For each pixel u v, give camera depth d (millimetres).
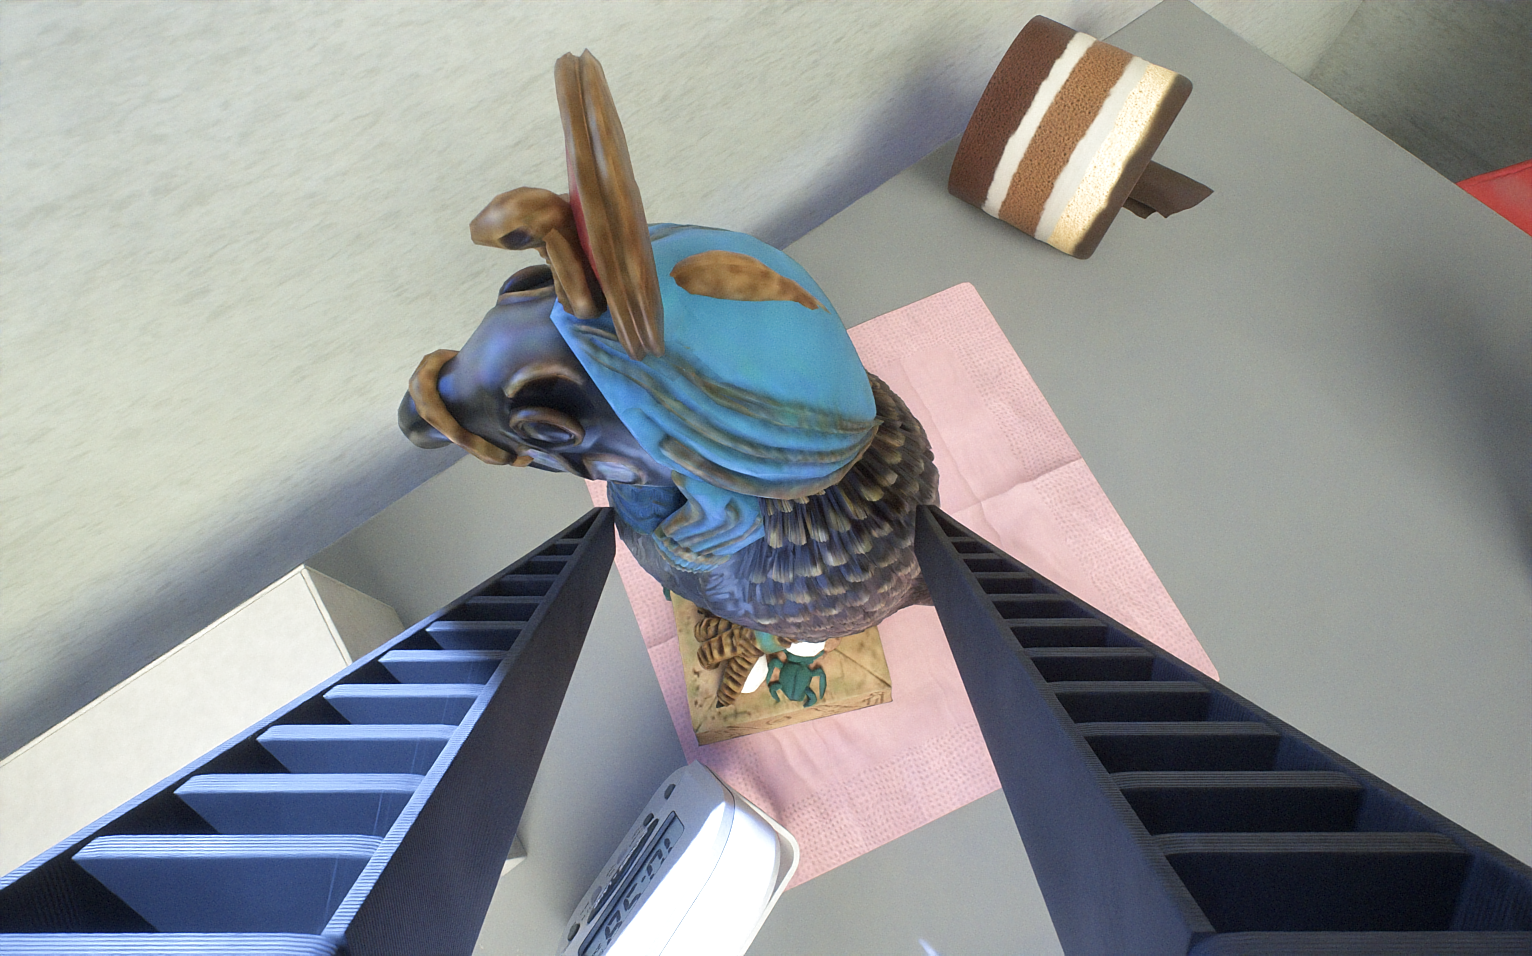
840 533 164
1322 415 365
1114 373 379
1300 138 429
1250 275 397
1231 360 379
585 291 101
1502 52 836
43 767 264
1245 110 439
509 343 116
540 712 117
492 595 132
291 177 293
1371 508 347
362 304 355
